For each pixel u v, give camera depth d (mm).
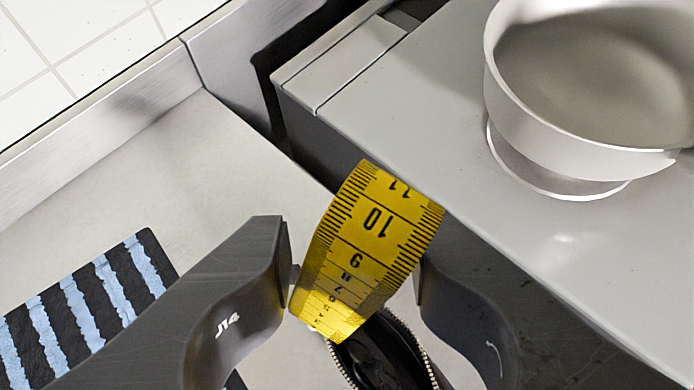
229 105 556
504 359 92
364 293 103
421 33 517
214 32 475
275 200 431
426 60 496
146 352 89
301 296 133
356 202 90
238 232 120
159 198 440
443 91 474
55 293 396
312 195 431
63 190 452
